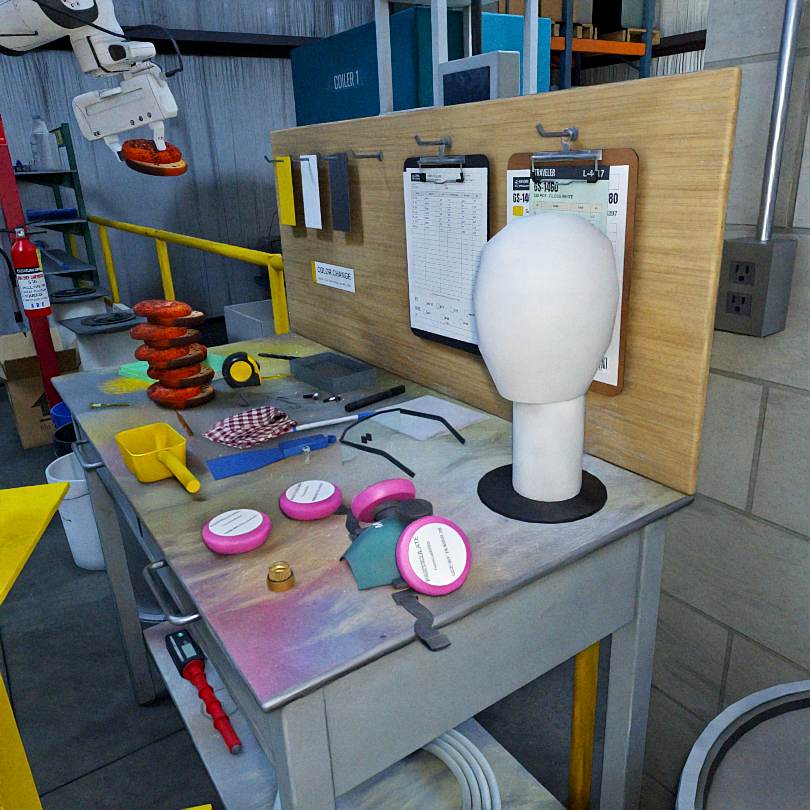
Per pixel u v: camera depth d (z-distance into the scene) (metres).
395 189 1.255
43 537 2.631
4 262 3.083
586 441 0.997
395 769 1.328
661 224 0.813
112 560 1.628
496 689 0.791
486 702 0.787
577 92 0.870
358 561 0.721
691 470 0.858
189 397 1.268
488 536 0.802
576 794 1.345
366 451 0.965
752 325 0.862
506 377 0.794
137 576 1.958
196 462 1.040
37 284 3.042
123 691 1.835
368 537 0.730
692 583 1.102
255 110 5.807
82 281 5.088
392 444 1.070
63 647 2.016
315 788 0.657
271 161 1.550
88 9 1.075
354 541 0.745
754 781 0.679
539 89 4.037
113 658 1.961
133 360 3.207
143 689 1.763
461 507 0.871
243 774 1.333
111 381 1.457
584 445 1.002
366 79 3.960
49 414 3.494
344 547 0.792
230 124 5.721
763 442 0.945
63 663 1.950
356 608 0.685
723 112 0.721
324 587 0.719
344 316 1.534
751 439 0.959
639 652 0.944
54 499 1.033
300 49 4.515
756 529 0.985
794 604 0.962
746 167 0.879
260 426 1.135
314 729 0.636
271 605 0.694
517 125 0.968
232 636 0.652
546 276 0.729
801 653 0.970
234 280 6.091
